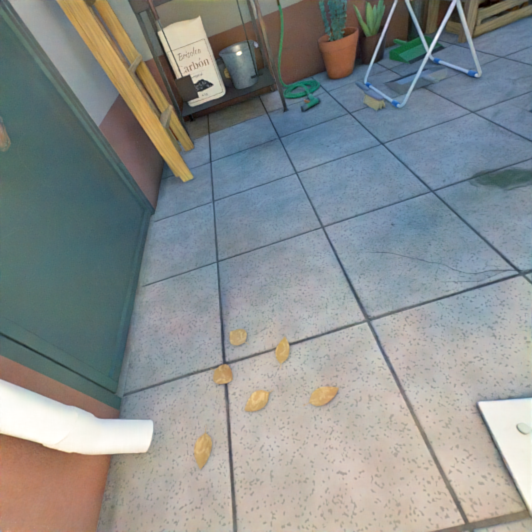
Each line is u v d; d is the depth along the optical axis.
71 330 0.747
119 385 0.856
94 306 0.853
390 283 0.845
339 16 1.821
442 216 0.959
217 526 0.586
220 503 0.608
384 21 2.036
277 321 0.859
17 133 0.785
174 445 0.706
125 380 0.864
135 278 1.090
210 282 1.036
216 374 0.796
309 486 0.588
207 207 1.362
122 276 1.037
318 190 1.227
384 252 0.922
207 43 1.687
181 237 1.260
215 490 0.625
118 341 0.894
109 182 1.152
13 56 0.871
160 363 0.869
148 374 0.855
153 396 0.804
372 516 0.538
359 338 0.761
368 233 0.995
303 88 2.056
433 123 1.334
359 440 0.616
